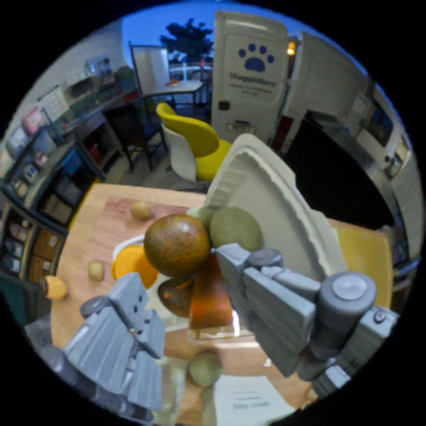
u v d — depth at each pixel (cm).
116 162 170.6
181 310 15.1
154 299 21.9
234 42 55.5
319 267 8.5
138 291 5.8
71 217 112.2
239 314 6.2
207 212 18.4
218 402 6.6
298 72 66.8
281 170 8.6
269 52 57.7
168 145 183.8
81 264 24.0
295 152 78.0
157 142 189.6
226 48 63.9
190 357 16.8
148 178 151.2
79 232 28.3
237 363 15.9
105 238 27.6
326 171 62.6
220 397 7.9
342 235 27.4
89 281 22.4
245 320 5.4
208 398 9.2
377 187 32.2
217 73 92.5
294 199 8.3
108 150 159.5
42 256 73.9
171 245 10.6
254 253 5.1
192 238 11.3
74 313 17.9
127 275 6.0
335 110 83.0
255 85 99.8
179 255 10.8
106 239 27.5
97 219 30.3
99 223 29.5
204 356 14.8
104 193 34.5
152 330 5.2
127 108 83.2
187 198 33.2
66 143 94.9
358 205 48.6
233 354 17.0
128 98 142.3
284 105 114.4
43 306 63.3
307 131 60.5
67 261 24.1
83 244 26.8
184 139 54.6
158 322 6.4
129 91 139.4
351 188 50.0
